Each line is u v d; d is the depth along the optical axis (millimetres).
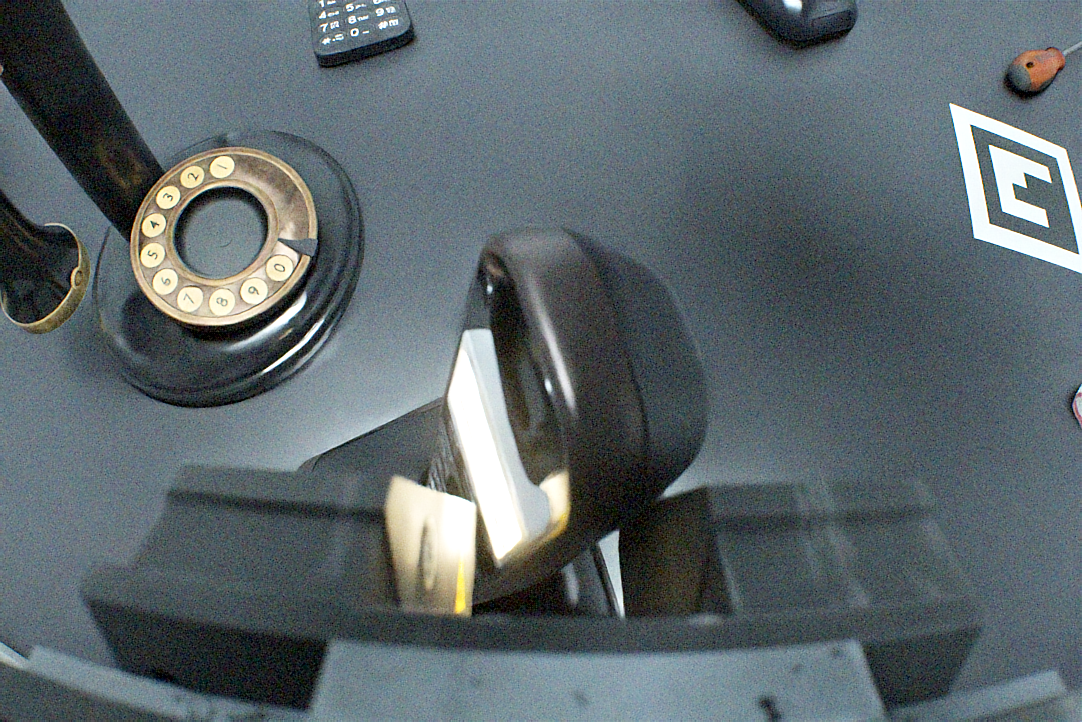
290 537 66
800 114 347
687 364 105
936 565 62
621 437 94
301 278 277
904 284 312
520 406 115
